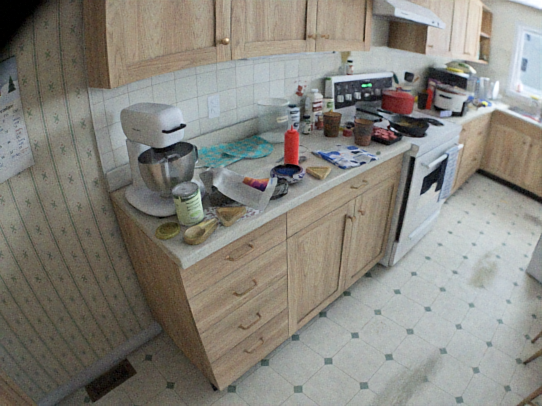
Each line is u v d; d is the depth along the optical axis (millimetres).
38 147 851
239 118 1551
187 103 1288
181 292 1027
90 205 1148
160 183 983
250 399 1494
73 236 1134
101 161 1101
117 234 1315
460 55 2496
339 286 1864
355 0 1279
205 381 1551
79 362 1364
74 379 1356
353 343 1783
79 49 788
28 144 806
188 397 1468
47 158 903
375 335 1828
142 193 1105
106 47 664
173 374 1561
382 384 1581
